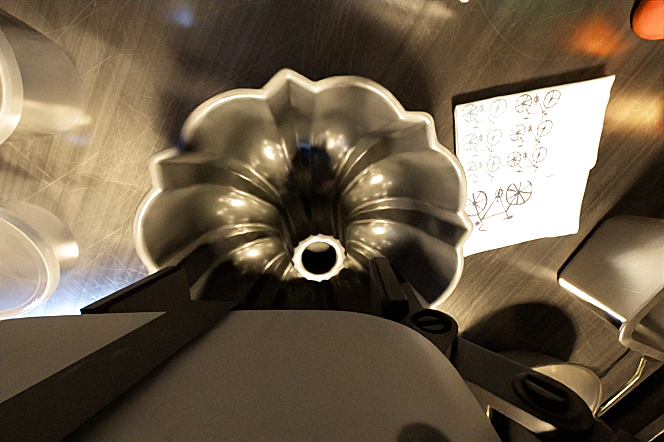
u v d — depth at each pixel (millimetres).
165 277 98
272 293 275
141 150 226
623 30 250
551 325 394
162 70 208
